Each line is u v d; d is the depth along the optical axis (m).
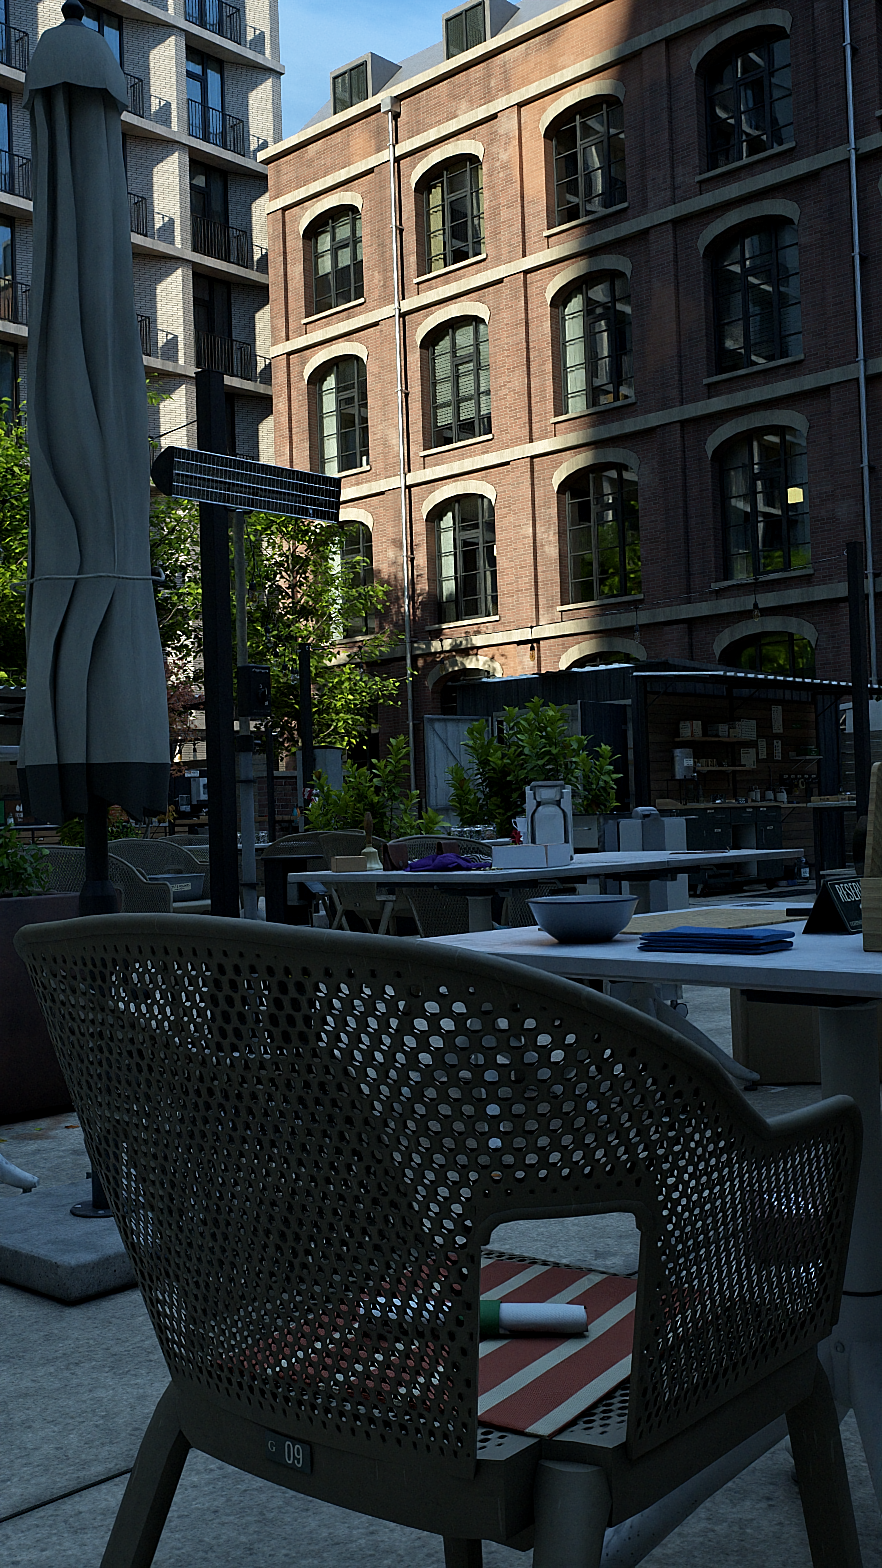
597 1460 1.029
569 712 20.094
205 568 5.115
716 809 15.239
